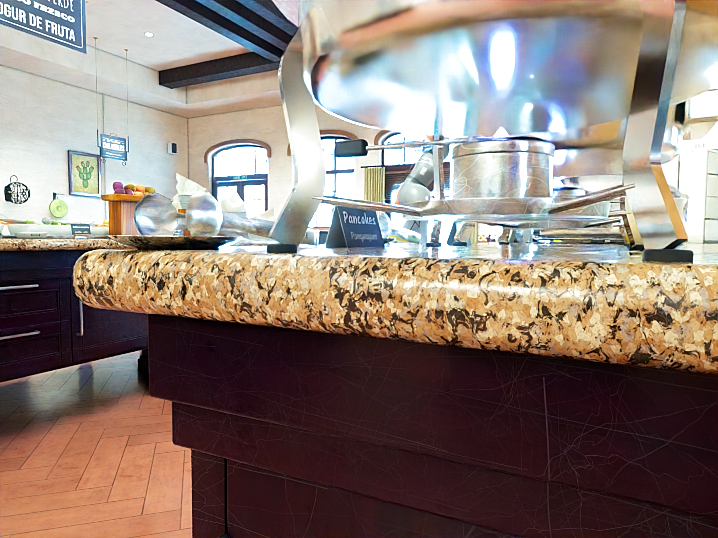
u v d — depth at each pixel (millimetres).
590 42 317
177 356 419
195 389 411
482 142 413
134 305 379
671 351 220
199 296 343
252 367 382
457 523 339
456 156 436
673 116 707
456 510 327
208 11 6594
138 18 7126
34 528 1600
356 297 287
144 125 10147
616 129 676
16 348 2133
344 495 379
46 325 2235
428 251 414
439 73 378
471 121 532
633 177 272
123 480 1919
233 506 431
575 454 280
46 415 2610
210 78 9002
